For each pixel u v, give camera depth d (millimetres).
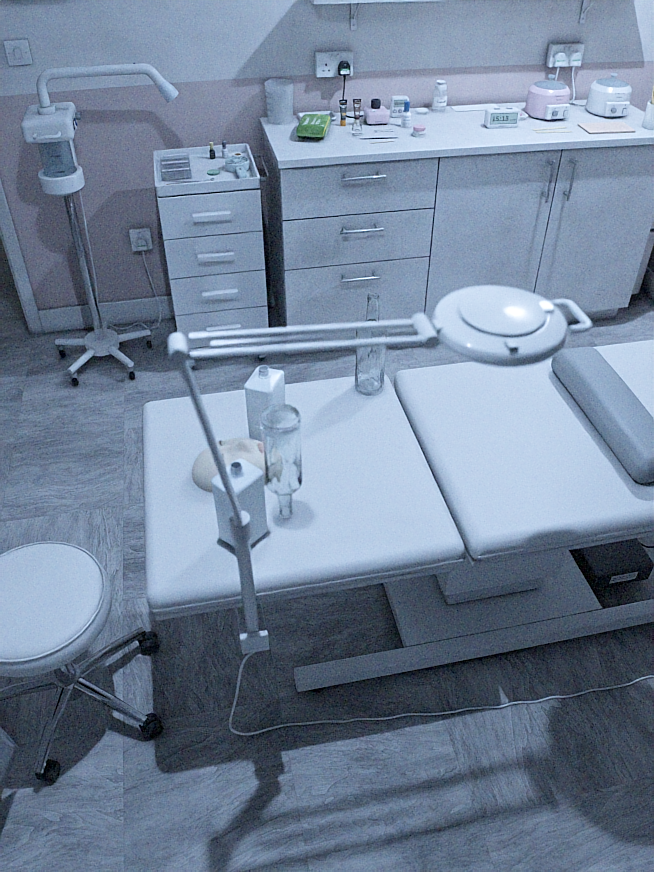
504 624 2057
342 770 1808
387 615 2164
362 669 1947
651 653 2059
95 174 2937
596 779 1785
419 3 2767
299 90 2890
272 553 1550
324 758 1832
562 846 1664
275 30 2728
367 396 1965
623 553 2214
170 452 1793
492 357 1073
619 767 1807
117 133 2852
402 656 1977
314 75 2864
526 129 2811
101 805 1737
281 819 1716
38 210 2982
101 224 3078
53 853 1650
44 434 2792
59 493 2549
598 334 3332
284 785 1779
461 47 2907
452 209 2823
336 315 3031
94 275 3072
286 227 2731
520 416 1901
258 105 2896
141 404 2933
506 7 2838
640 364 2082
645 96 3197
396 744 1860
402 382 2020
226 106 2873
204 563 1529
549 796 1754
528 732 1882
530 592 2141
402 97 2863
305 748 1852
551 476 1729
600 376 1903
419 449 1811
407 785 1779
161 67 2730
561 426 1870
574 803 1740
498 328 1094
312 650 2073
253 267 2854
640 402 1827
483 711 1929
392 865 1637
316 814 1725
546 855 1650
